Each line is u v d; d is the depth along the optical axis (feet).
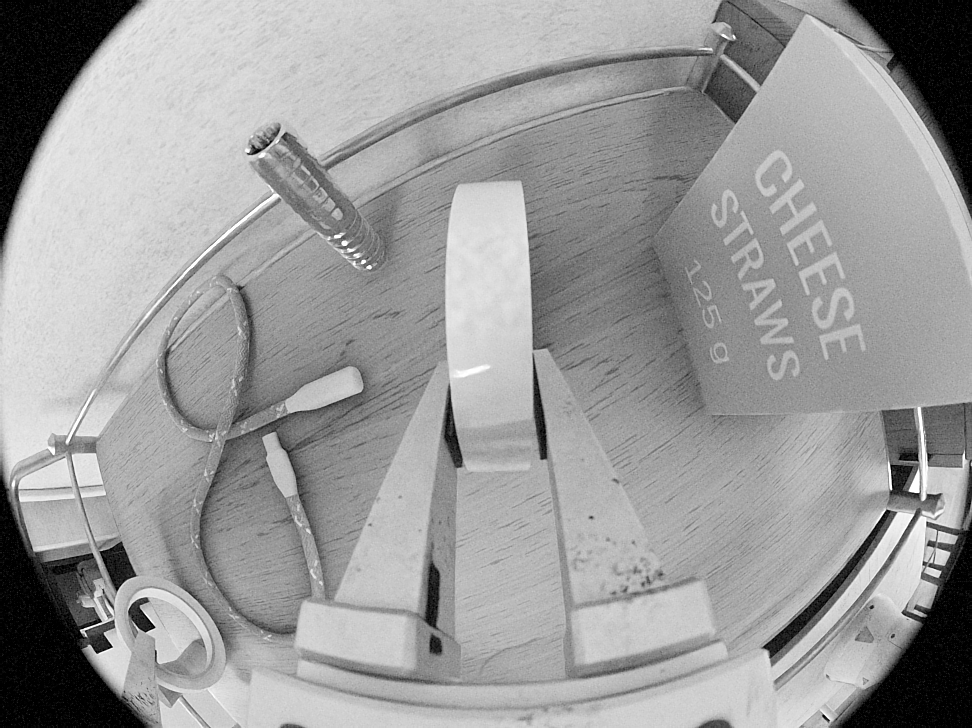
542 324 0.591
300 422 0.593
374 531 0.207
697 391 0.560
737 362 0.430
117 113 0.205
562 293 0.596
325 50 0.414
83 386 0.615
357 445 0.582
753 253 0.333
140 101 0.231
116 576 2.783
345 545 0.559
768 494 0.522
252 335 0.623
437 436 0.280
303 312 0.621
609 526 0.191
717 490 0.533
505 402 0.277
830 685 0.493
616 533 0.185
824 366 0.255
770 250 0.301
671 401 0.561
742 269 0.365
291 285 0.630
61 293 0.343
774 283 0.311
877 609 0.486
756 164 0.267
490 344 0.263
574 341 0.584
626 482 0.548
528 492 0.557
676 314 0.579
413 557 0.189
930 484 2.133
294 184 0.329
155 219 0.481
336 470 0.578
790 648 0.625
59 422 0.568
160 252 0.566
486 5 0.451
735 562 0.508
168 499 0.589
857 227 0.165
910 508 0.359
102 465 0.619
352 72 0.497
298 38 0.355
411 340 0.600
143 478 0.601
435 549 0.215
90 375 0.621
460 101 0.498
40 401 0.415
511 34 0.552
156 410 0.622
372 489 0.571
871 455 0.498
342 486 0.574
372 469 0.575
